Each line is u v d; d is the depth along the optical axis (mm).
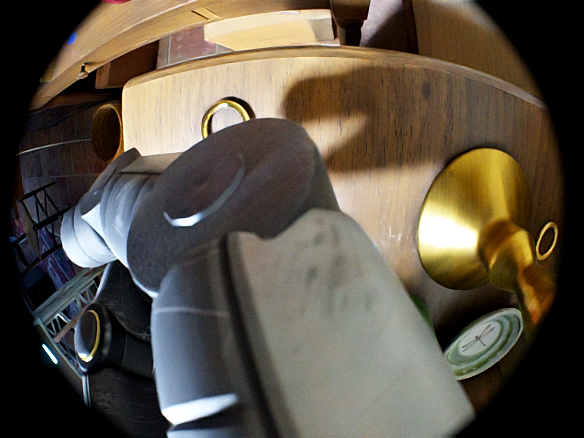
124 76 774
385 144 137
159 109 159
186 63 147
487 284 150
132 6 189
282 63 133
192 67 145
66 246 51
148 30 279
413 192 143
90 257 53
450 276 140
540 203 117
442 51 447
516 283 76
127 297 68
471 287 144
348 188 151
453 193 124
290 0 250
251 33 657
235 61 138
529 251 76
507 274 83
